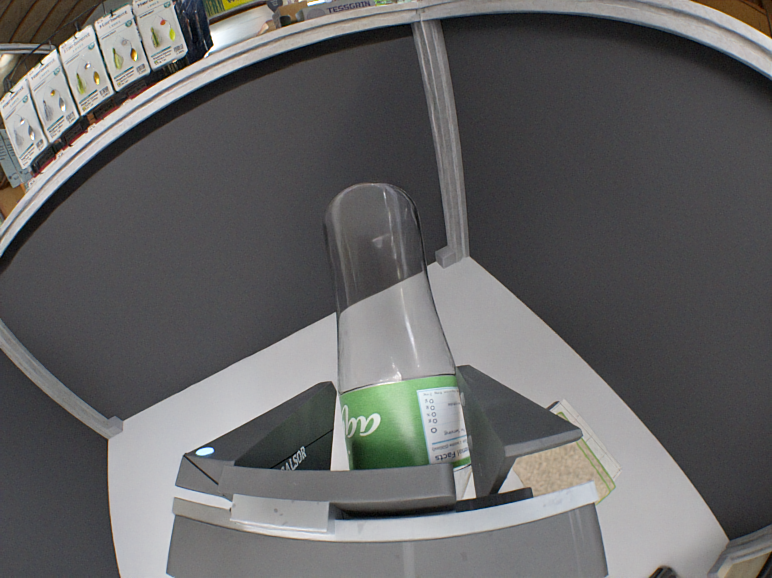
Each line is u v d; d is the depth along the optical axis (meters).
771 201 0.110
